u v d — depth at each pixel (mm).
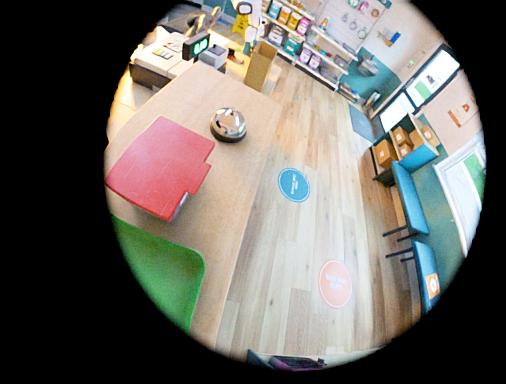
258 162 389
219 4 3016
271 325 1054
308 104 2885
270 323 1059
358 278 1573
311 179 1978
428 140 2082
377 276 1688
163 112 335
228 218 294
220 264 250
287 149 2051
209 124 378
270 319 1074
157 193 186
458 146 1898
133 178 179
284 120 2327
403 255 2052
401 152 2421
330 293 1369
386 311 1503
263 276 1212
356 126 3341
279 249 1379
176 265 218
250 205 326
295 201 1706
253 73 1002
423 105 2648
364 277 1610
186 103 377
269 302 1133
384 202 2450
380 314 1458
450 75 2259
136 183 179
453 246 1561
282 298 1186
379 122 3647
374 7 2744
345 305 1366
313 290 1322
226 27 3074
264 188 1615
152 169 197
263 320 1051
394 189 2656
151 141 213
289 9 2788
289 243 1447
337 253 1618
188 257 223
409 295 1744
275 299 1162
